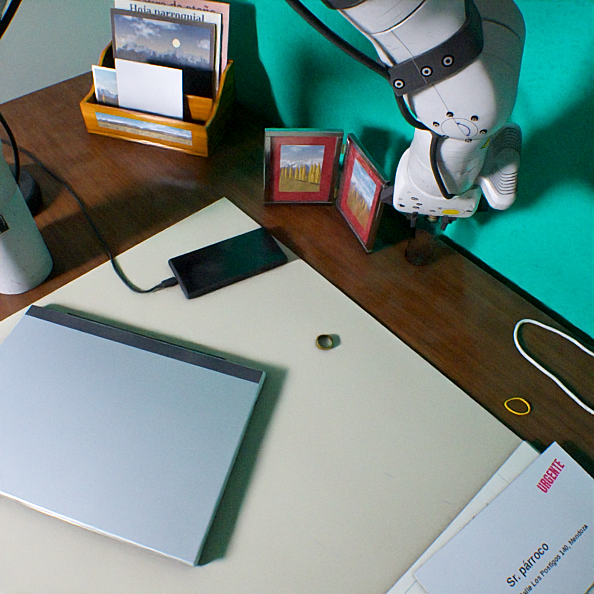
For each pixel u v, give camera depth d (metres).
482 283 0.719
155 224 0.758
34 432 0.526
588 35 0.489
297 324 0.653
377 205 0.666
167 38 0.840
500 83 0.312
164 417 0.546
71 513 0.477
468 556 0.479
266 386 0.595
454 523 0.501
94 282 0.679
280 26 0.817
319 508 0.510
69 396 0.555
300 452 0.547
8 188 0.566
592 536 0.494
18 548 0.468
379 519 0.506
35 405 0.545
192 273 0.682
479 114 0.326
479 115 0.326
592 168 0.560
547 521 0.502
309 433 0.561
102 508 0.482
